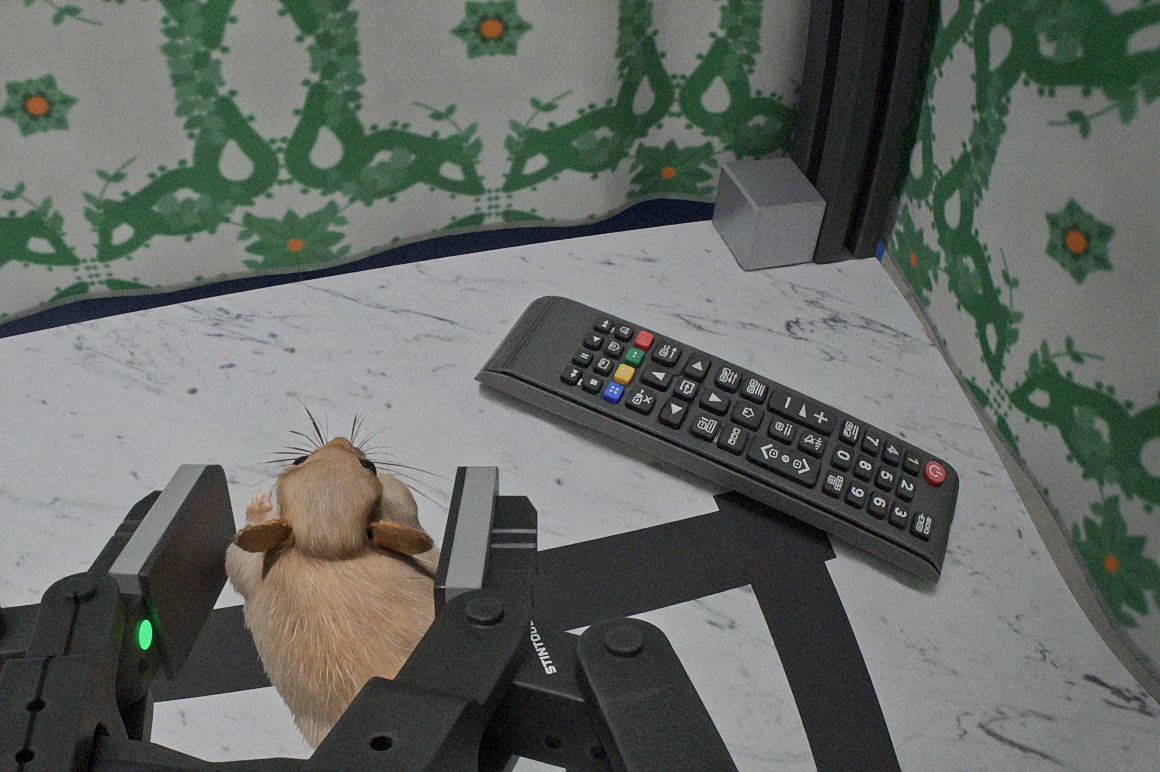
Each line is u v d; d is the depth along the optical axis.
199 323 0.399
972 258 0.303
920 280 0.354
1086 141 0.220
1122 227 0.217
